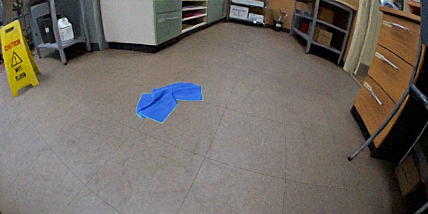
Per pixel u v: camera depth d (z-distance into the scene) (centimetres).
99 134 59.5
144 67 113.9
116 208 35.7
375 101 42.9
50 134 56.0
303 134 58.9
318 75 114.5
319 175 40.8
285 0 273.6
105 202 36.7
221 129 63.9
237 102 79.3
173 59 126.6
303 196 35.9
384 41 33.0
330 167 42.2
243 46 166.0
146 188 42.4
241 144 57.0
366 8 79.0
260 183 42.9
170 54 136.6
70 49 176.5
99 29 144.6
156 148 55.6
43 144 50.5
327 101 80.2
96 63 124.6
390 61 29.9
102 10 132.7
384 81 35.7
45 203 30.2
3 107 68.2
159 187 43.0
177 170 48.4
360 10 88.2
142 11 117.4
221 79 99.3
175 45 160.1
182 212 36.6
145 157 52.1
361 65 115.0
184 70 109.3
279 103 78.6
